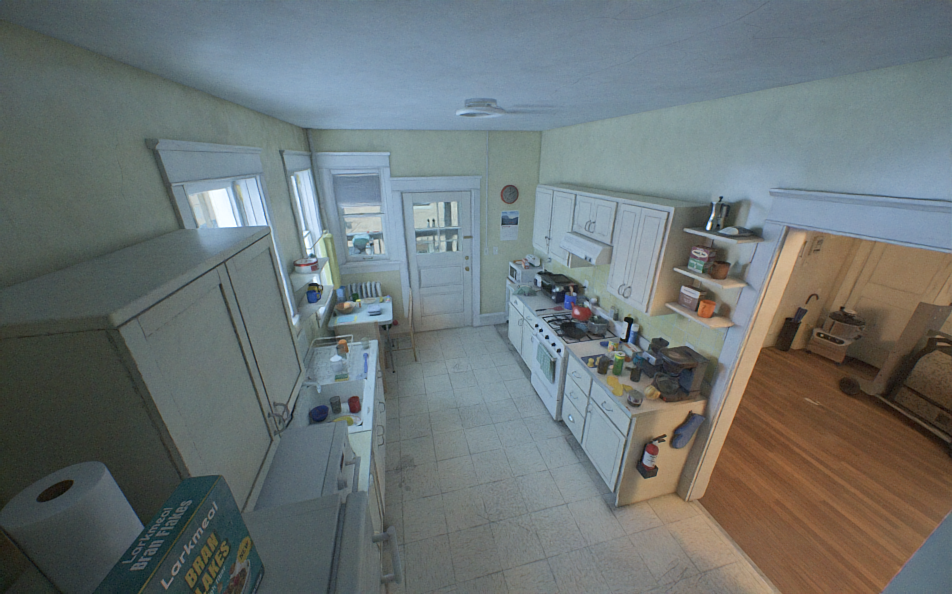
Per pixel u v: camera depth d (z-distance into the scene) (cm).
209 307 93.2
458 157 413.1
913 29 91.0
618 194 270.5
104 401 66.1
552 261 431.1
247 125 213.3
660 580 203.3
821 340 413.9
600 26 86.9
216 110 175.8
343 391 244.2
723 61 120.3
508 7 75.4
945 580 74.1
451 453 292.1
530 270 439.8
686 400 220.5
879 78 132.5
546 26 86.6
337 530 78.1
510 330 442.2
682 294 219.9
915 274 365.5
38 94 85.7
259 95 175.7
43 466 68.3
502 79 144.8
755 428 315.8
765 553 216.6
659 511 242.8
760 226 181.1
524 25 85.8
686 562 212.2
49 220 85.3
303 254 306.8
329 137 373.4
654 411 213.0
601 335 302.7
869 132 136.7
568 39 96.3
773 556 214.9
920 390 306.0
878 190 135.8
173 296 77.8
